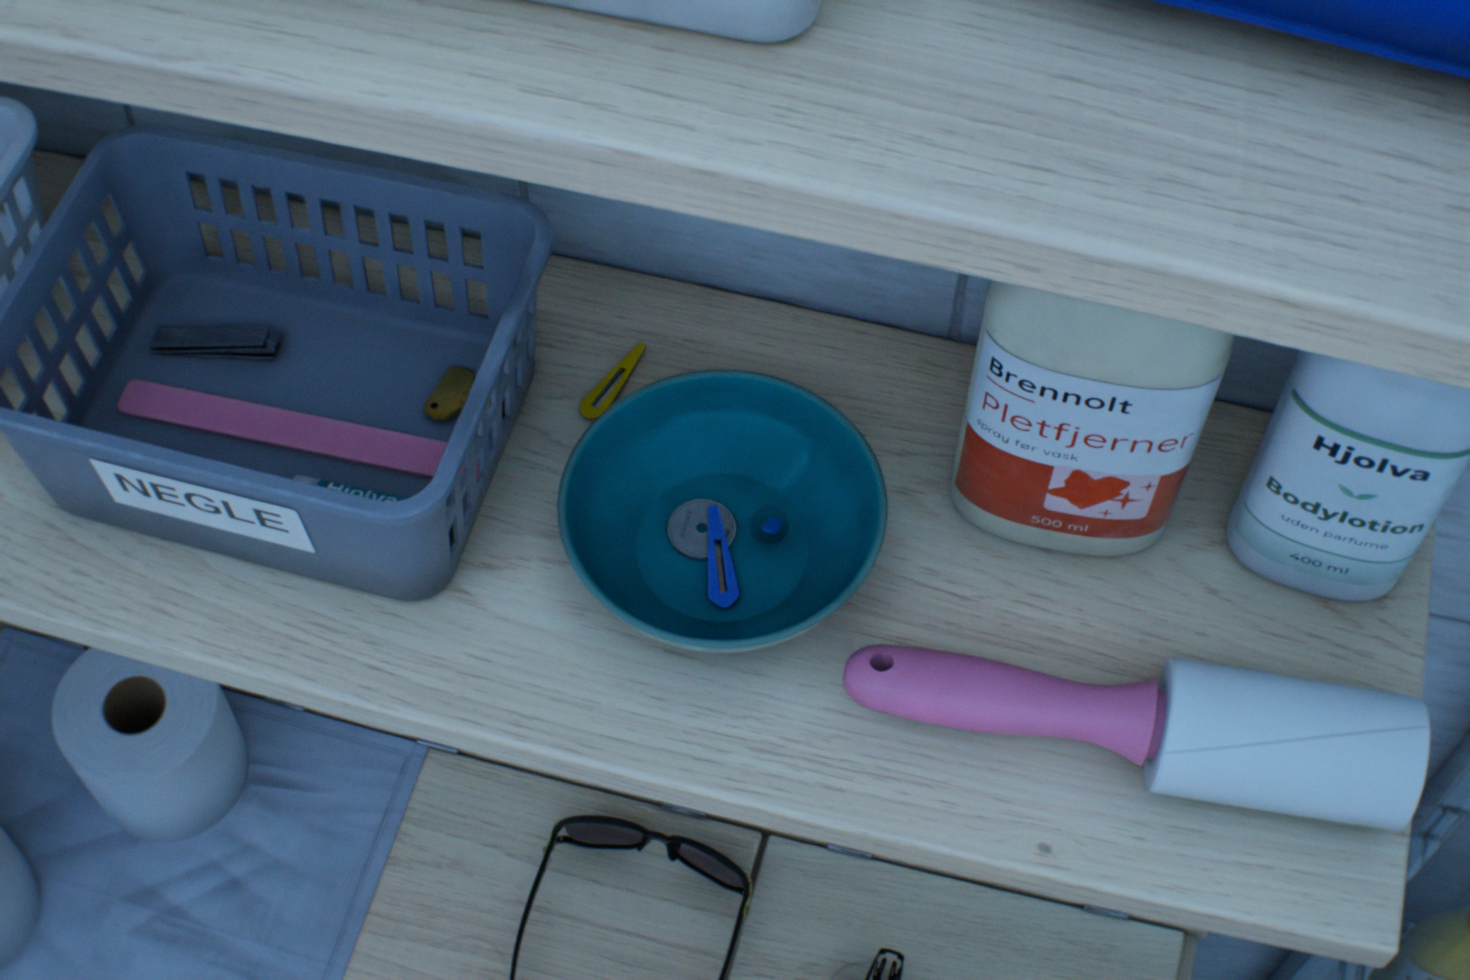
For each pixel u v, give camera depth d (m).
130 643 0.744
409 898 1.202
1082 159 0.422
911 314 0.832
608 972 1.179
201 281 0.838
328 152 0.841
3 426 0.693
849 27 0.444
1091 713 0.695
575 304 0.840
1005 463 0.729
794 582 0.756
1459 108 0.436
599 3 0.439
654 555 0.762
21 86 0.856
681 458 0.781
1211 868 0.697
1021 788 0.715
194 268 0.837
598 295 0.843
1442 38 0.412
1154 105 0.433
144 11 0.445
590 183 0.434
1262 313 0.410
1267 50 0.444
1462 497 0.833
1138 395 0.673
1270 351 0.788
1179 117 0.431
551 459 0.794
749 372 0.770
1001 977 1.181
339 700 0.732
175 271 0.837
